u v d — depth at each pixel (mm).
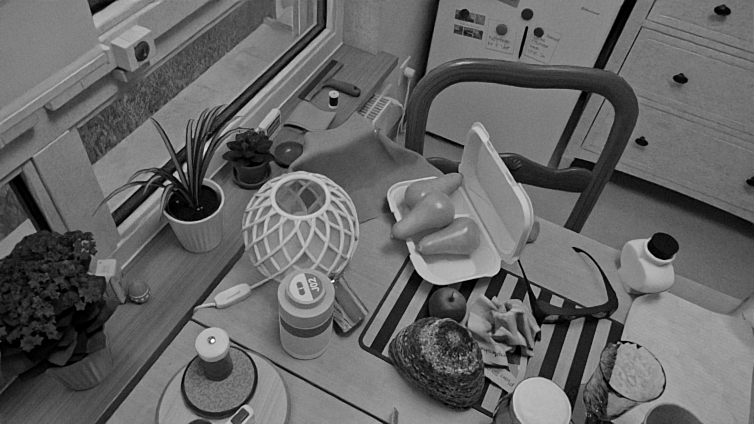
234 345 889
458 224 988
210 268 1201
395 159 1126
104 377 1024
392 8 1706
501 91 2013
